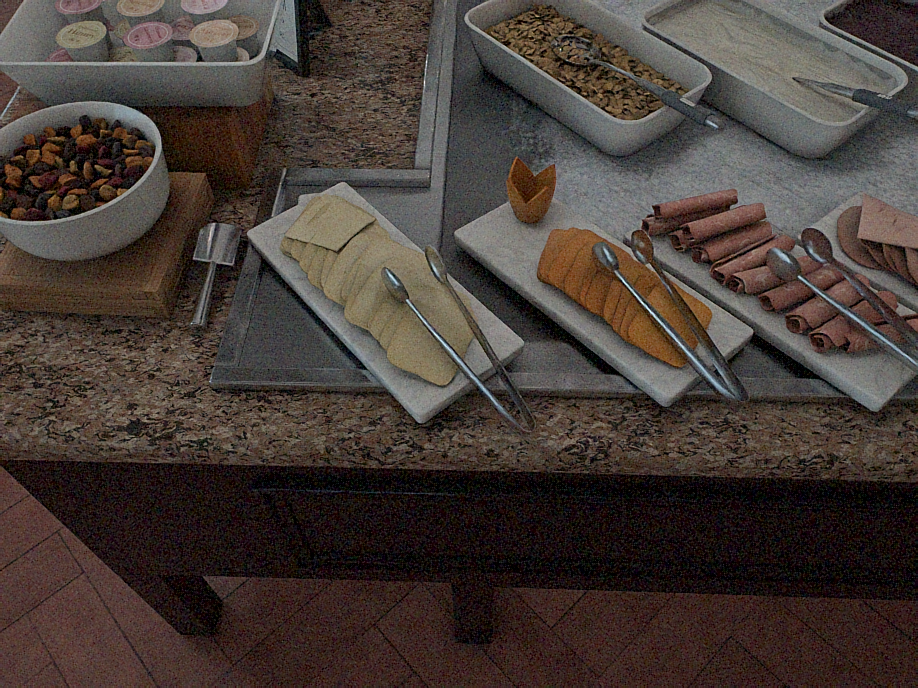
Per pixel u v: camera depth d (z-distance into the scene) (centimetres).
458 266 87.7
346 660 148.5
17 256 81.8
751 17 109.0
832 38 101.7
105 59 86.6
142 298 79.6
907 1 109.3
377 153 98.1
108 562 120.6
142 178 75.1
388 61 110.4
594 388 74.3
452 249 89.3
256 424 73.9
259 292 83.8
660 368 73.5
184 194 87.4
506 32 108.7
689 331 75.5
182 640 151.2
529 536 106.7
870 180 95.5
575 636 150.6
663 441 72.2
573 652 148.8
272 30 84.8
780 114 94.7
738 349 76.4
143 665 148.5
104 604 155.7
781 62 102.5
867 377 72.5
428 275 80.1
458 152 99.8
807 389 73.9
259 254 85.7
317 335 80.1
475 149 100.1
